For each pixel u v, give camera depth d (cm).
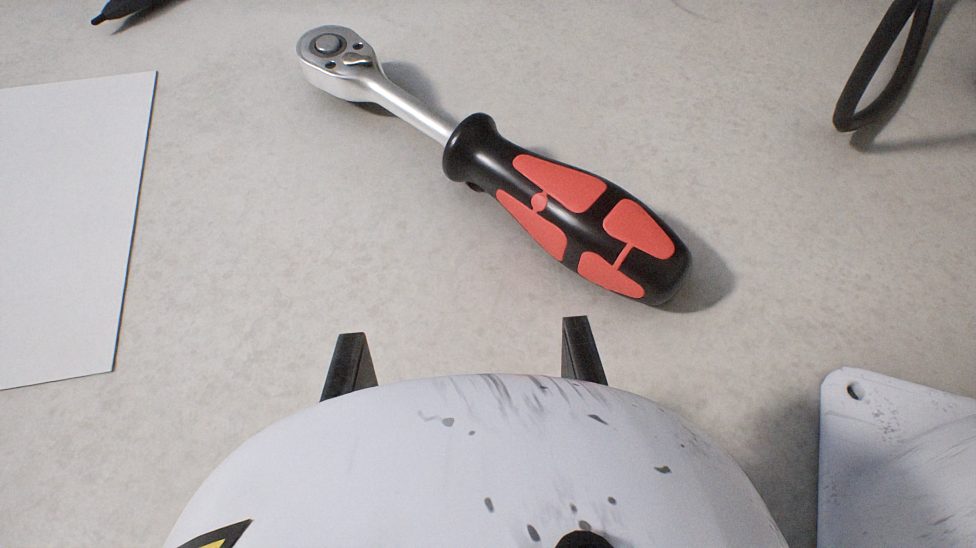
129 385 16.1
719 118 21.5
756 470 15.0
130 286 17.7
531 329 17.1
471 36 23.8
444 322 17.1
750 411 15.8
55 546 14.0
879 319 17.3
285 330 17.0
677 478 5.2
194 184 19.8
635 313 17.3
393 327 17.1
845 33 24.1
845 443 14.9
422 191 19.7
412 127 21.2
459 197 19.5
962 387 16.2
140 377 16.2
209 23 24.2
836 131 21.2
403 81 22.4
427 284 17.8
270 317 17.2
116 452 15.2
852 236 18.8
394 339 16.9
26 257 18.1
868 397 15.5
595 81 22.5
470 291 17.7
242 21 24.2
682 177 20.1
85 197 19.3
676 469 5.3
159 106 21.7
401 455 5.1
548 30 24.1
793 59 23.3
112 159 20.2
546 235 16.9
